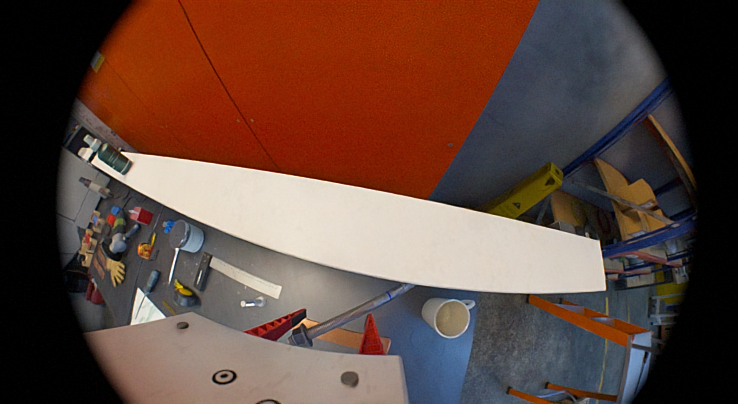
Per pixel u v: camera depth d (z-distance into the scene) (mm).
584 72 305
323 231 126
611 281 1136
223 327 57
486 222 134
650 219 282
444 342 345
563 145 630
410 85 261
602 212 846
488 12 123
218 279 375
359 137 407
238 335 55
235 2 124
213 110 355
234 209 129
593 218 832
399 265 118
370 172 538
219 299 352
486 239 127
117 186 479
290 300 375
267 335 99
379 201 138
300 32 190
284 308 366
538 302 1013
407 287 190
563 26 225
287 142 466
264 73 261
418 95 276
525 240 127
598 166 524
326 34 194
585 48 236
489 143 815
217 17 138
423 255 121
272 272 401
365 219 131
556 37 269
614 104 312
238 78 267
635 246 278
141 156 160
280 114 366
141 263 345
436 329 283
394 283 408
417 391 290
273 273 400
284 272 404
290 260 418
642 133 293
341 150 465
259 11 148
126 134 476
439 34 172
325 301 382
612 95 292
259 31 180
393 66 235
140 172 145
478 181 1133
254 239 120
